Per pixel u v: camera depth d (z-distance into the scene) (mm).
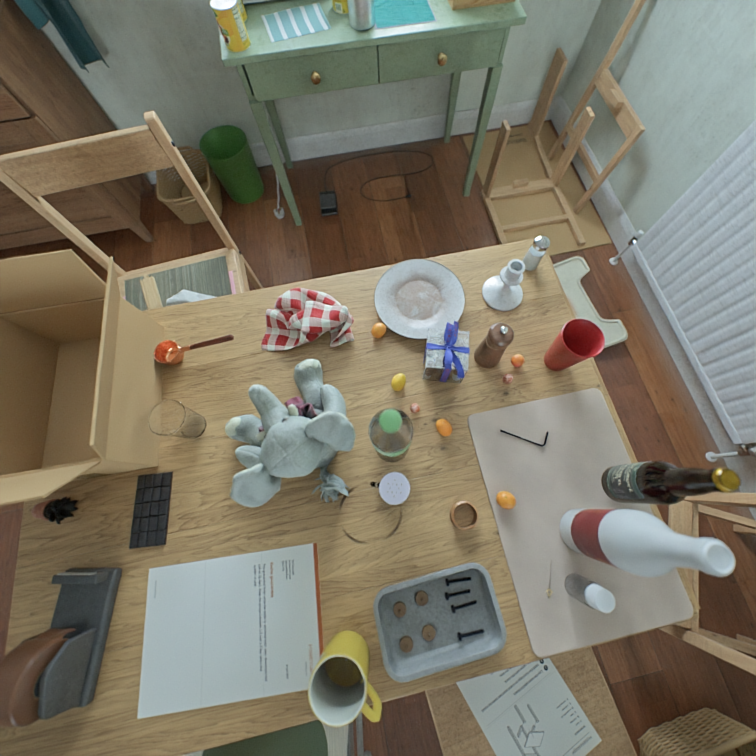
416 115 1842
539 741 745
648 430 1428
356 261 1702
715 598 1234
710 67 1174
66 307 632
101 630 559
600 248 1721
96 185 1397
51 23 1253
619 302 1623
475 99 1830
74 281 594
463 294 759
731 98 1132
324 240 1744
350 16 1084
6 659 474
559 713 761
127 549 615
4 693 448
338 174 1885
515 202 1810
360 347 739
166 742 529
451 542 617
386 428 437
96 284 606
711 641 857
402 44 1143
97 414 470
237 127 1626
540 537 616
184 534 623
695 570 972
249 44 1077
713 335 1264
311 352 736
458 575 597
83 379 710
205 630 575
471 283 789
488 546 614
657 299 1546
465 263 807
